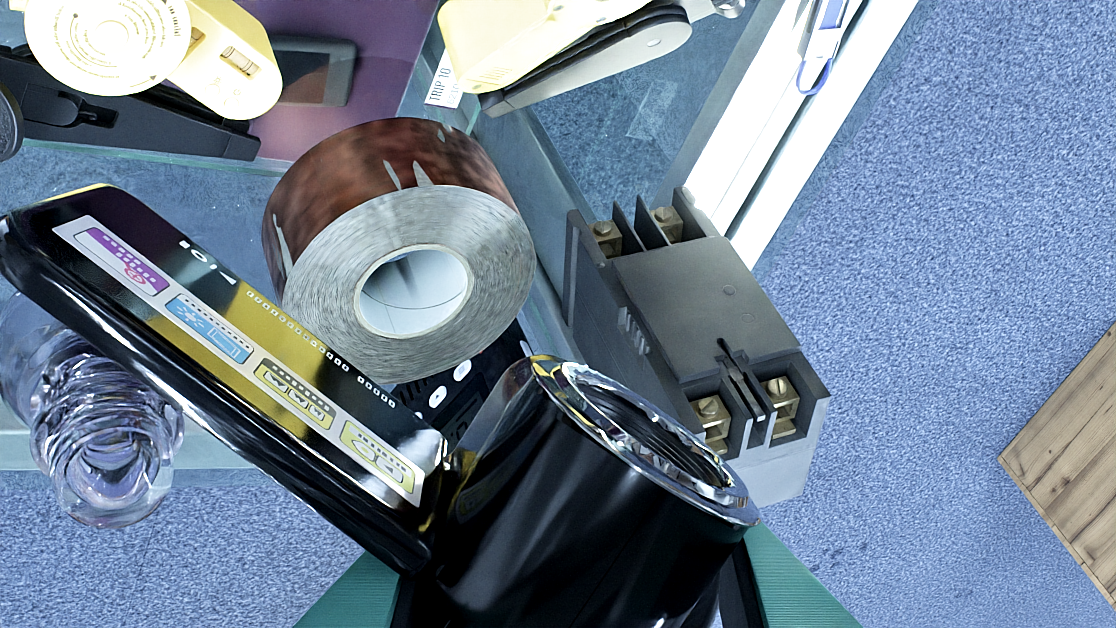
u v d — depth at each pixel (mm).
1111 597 2889
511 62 475
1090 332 2925
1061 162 2403
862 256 2374
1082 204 2532
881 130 2139
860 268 2399
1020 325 2780
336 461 159
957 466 3156
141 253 172
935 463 3099
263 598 2422
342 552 2414
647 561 153
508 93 510
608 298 565
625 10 461
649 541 153
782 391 527
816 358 2562
